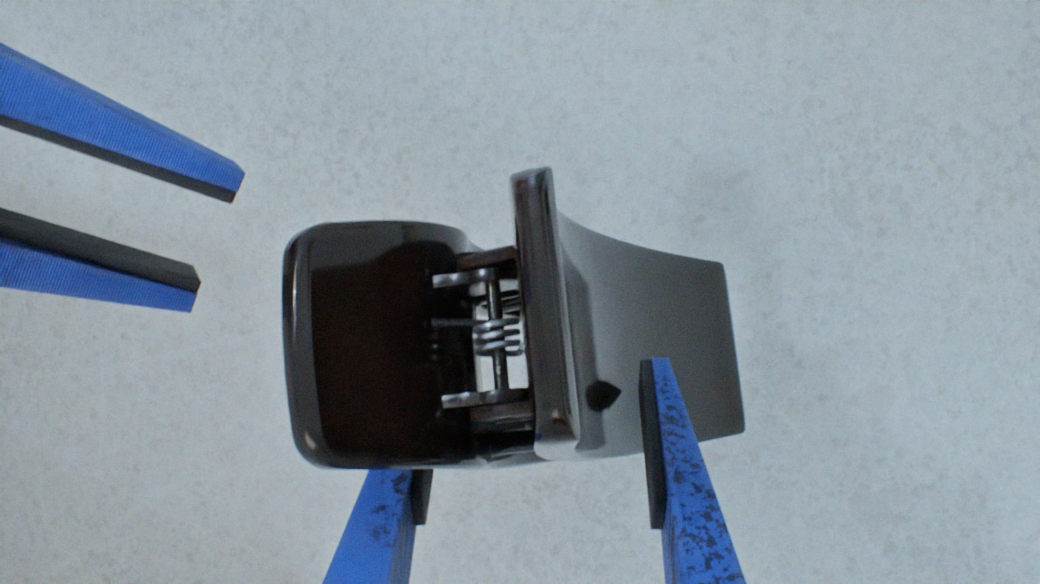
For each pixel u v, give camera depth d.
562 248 0.143
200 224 0.273
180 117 0.271
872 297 0.249
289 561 0.279
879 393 0.251
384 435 0.129
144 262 0.127
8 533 0.292
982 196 0.243
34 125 0.115
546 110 0.257
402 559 0.134
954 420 0.249
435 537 0.272
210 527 0.282
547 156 0.258
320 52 0.264
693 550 0.127
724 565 0.124
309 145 0.267
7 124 0.113
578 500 0.265
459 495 0.270
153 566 0.286
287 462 0.276
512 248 0.134
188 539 0.283
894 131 0.245
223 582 0.283
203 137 0.271
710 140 0.251
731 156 0.251
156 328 0.278
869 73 0.244
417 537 0.273
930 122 0.243
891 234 0.247
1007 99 0.240
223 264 0.273
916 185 0.245
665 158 0.254
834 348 0.252
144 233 0.276
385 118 0.263
